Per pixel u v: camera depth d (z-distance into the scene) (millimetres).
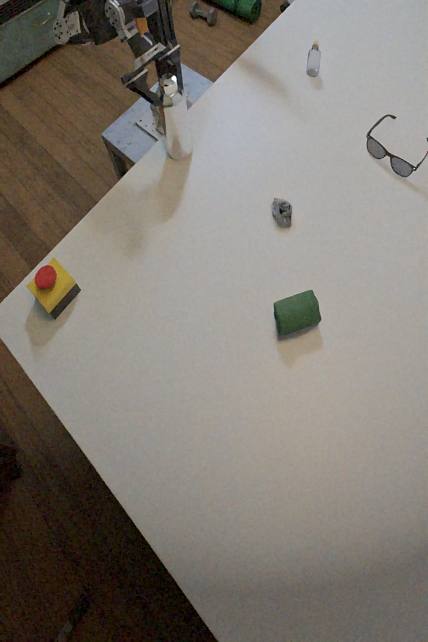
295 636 555
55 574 1149
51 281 773
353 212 945
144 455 674
